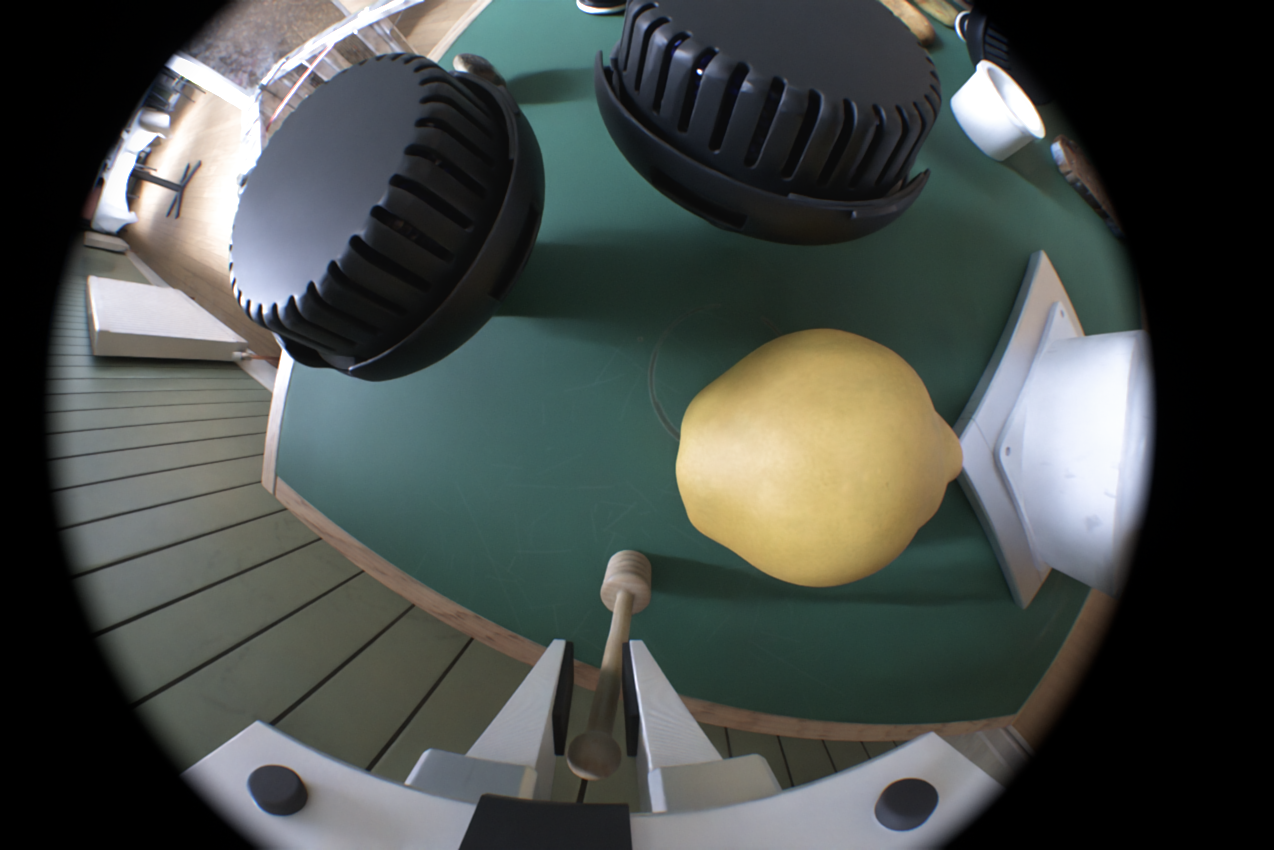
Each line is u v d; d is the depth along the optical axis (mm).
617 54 77
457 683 350
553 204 161
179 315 729
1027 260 119
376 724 242
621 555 161
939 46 109
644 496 162
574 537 167
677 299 156
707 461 99
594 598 167
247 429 614
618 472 163
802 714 155
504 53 160
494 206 79
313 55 532
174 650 147
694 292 154
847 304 145
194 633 185
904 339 141
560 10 153
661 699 58
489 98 80
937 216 132
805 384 85
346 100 57
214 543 311
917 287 138
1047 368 100
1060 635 113
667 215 154
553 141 159
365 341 81
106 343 347
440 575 178
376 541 184
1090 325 106
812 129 51
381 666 319
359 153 57
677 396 158
